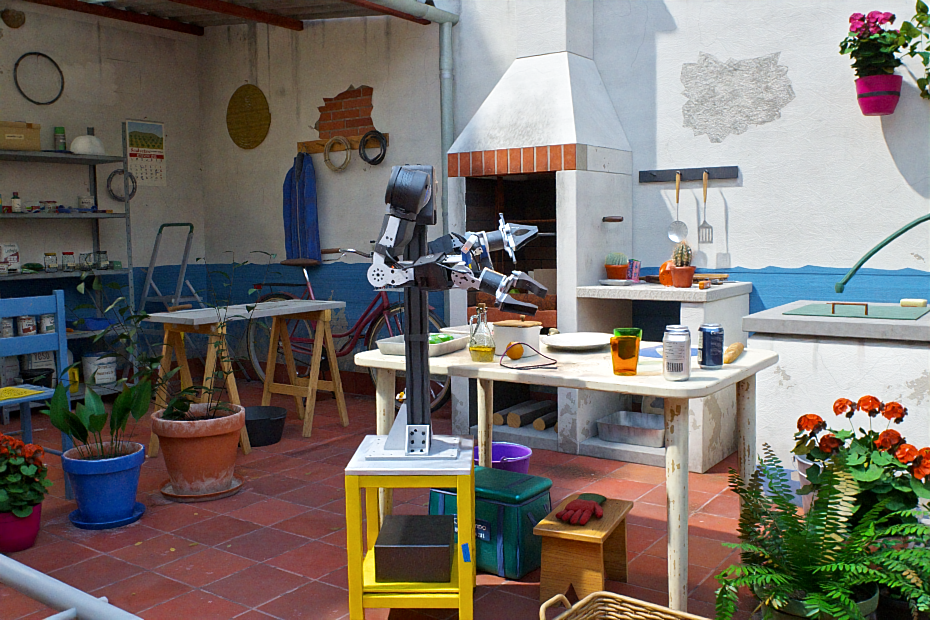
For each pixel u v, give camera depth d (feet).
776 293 13.370
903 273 12.282
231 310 14.171
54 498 11.506
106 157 17.609
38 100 17.727
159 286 20.331
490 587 8.461
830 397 10.376
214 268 21.200
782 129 13.103
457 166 14.221
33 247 17.785
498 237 8.114
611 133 14.139
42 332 16.979
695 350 8.396
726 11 13.438
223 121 20.555
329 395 18.638
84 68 18.526
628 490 11.519
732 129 13.544
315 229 18.647
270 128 19.632
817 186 12.878
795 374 10.597
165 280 20.460
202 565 9.112
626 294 12.598
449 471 7.092
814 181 12.897
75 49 18.339
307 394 14.915
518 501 8.456
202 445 11.246
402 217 6.958
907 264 12.247
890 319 10.266
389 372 8.492
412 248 7.432
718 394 12.595
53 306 11.173
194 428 11.121
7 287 17.372
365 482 7.134
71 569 9.022
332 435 14.949
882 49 11.381
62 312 11.251
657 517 10.415
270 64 19.461
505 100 14.216
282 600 8.216
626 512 8.327
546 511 8.814
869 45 11.702
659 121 14.241
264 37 19.504
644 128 14.405
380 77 17.616
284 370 20.018
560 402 13.457
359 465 7.239
